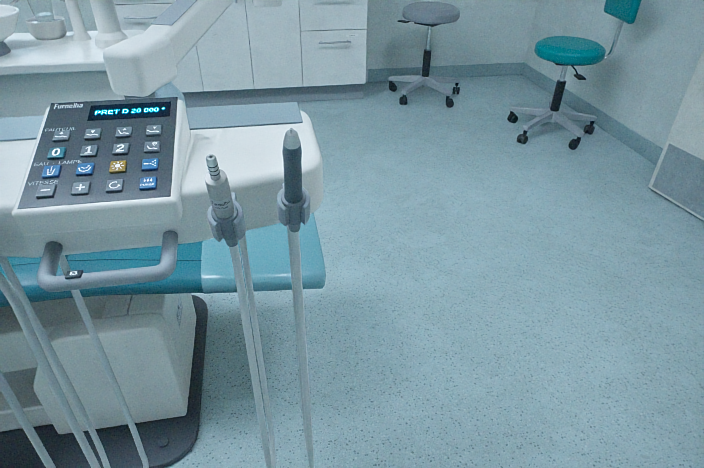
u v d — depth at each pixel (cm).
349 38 299.8
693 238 201.8
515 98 333.6
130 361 114.3
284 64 301.2
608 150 269.0
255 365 72.2
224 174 48.0
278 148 63.8
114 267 101.4
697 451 125.1
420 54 354.2
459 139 278.0
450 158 258.3
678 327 160.5
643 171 249.4
